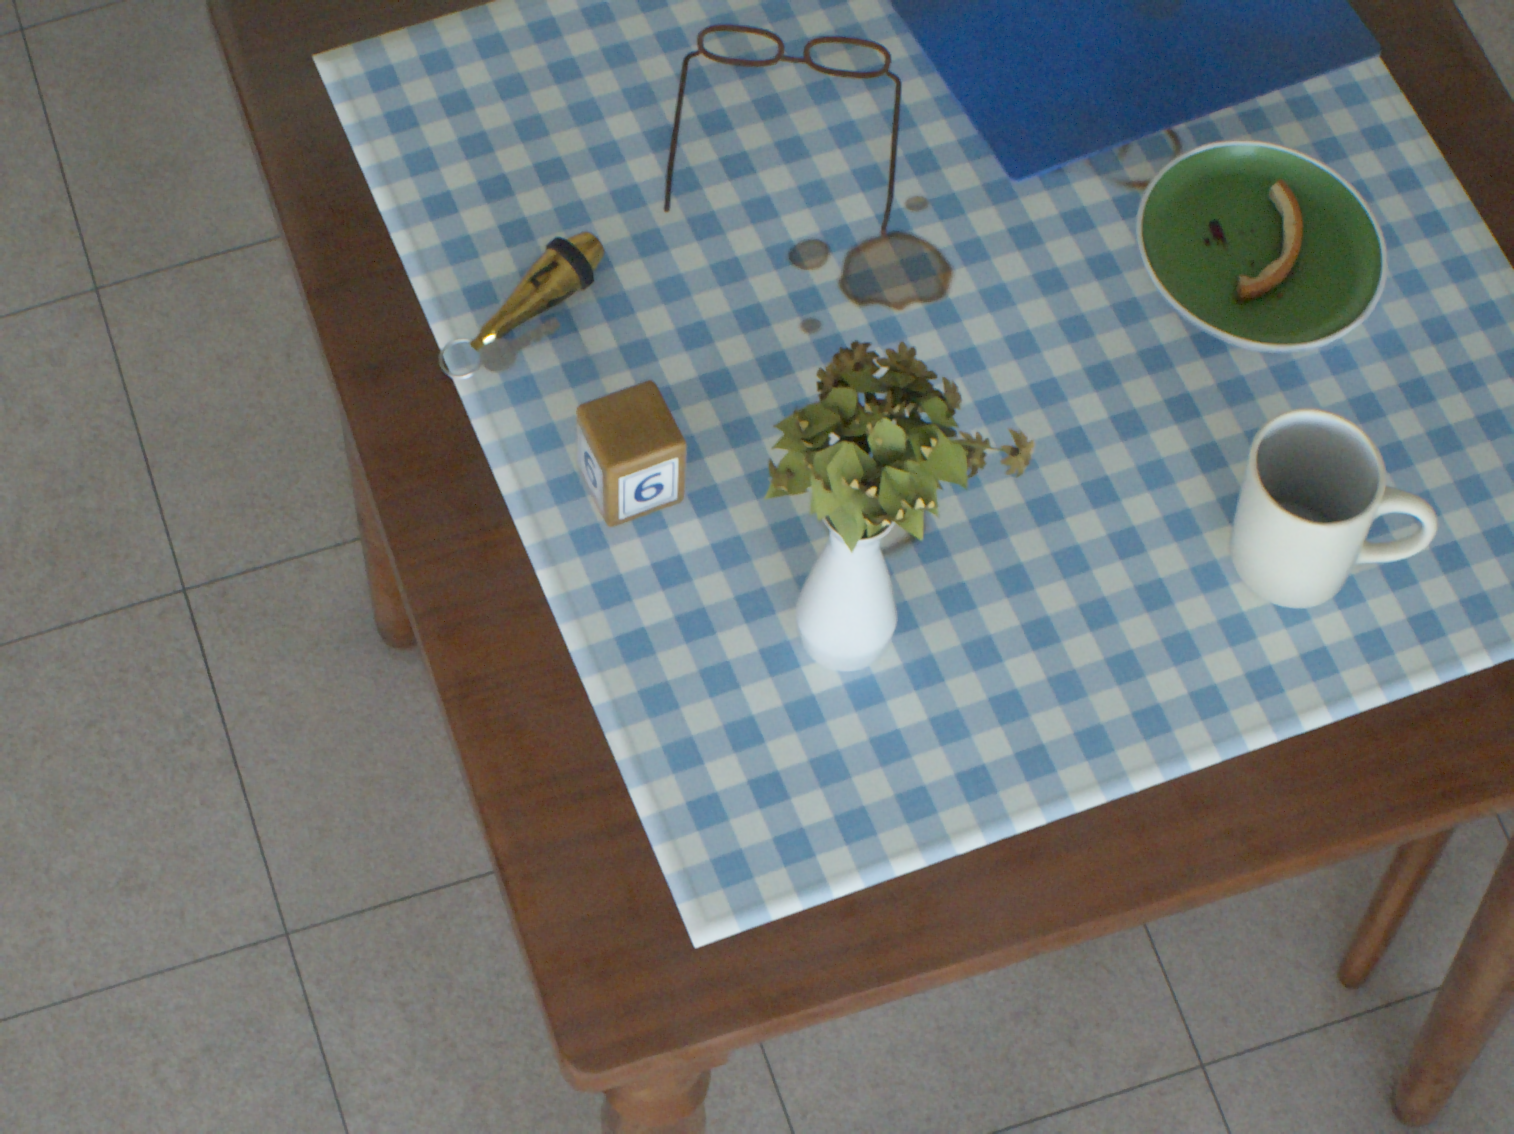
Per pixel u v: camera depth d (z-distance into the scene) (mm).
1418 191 1948
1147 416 1882
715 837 1779
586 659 1824
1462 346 1901
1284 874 1779
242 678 2685
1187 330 1906
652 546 1852
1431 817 1778
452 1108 2532
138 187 2890
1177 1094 2522
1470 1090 2517
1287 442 1794
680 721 1807
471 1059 2547
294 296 2836
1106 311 1912
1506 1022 2539
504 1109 2530
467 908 2598
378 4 2020
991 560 1844
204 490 2758
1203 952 2569
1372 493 1769
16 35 2970
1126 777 1788
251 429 2781
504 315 1899
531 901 1767
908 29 2000
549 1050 2549
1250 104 1976
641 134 1971
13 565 2734
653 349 1906
